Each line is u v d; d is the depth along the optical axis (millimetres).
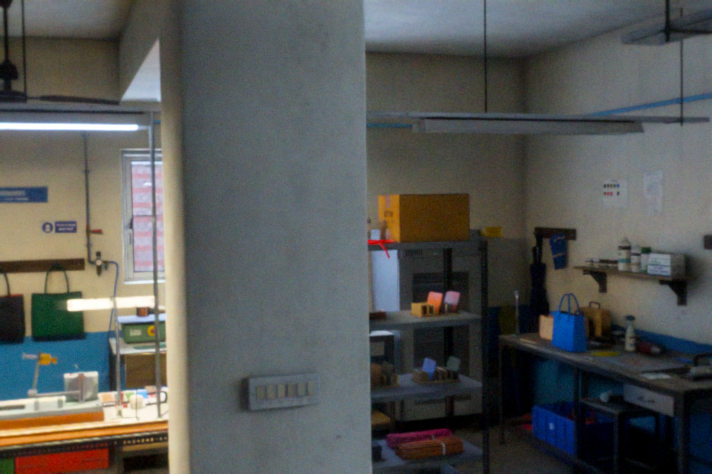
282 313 2490
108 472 5897
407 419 6504
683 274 5533
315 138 2504
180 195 2438
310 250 2510
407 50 6958
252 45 2435
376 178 7046
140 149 6449
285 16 2462
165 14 2639
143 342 6139
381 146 7051
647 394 4778
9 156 6131
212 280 2419
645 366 5030
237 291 2443
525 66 7414
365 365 2578
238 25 2420
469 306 6646
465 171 7306
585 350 5641
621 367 5070
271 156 2463
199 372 2417
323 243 2522
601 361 5243
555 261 6846
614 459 5189
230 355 2444
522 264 7515
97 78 6309
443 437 4693
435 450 4476
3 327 6025
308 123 2495
